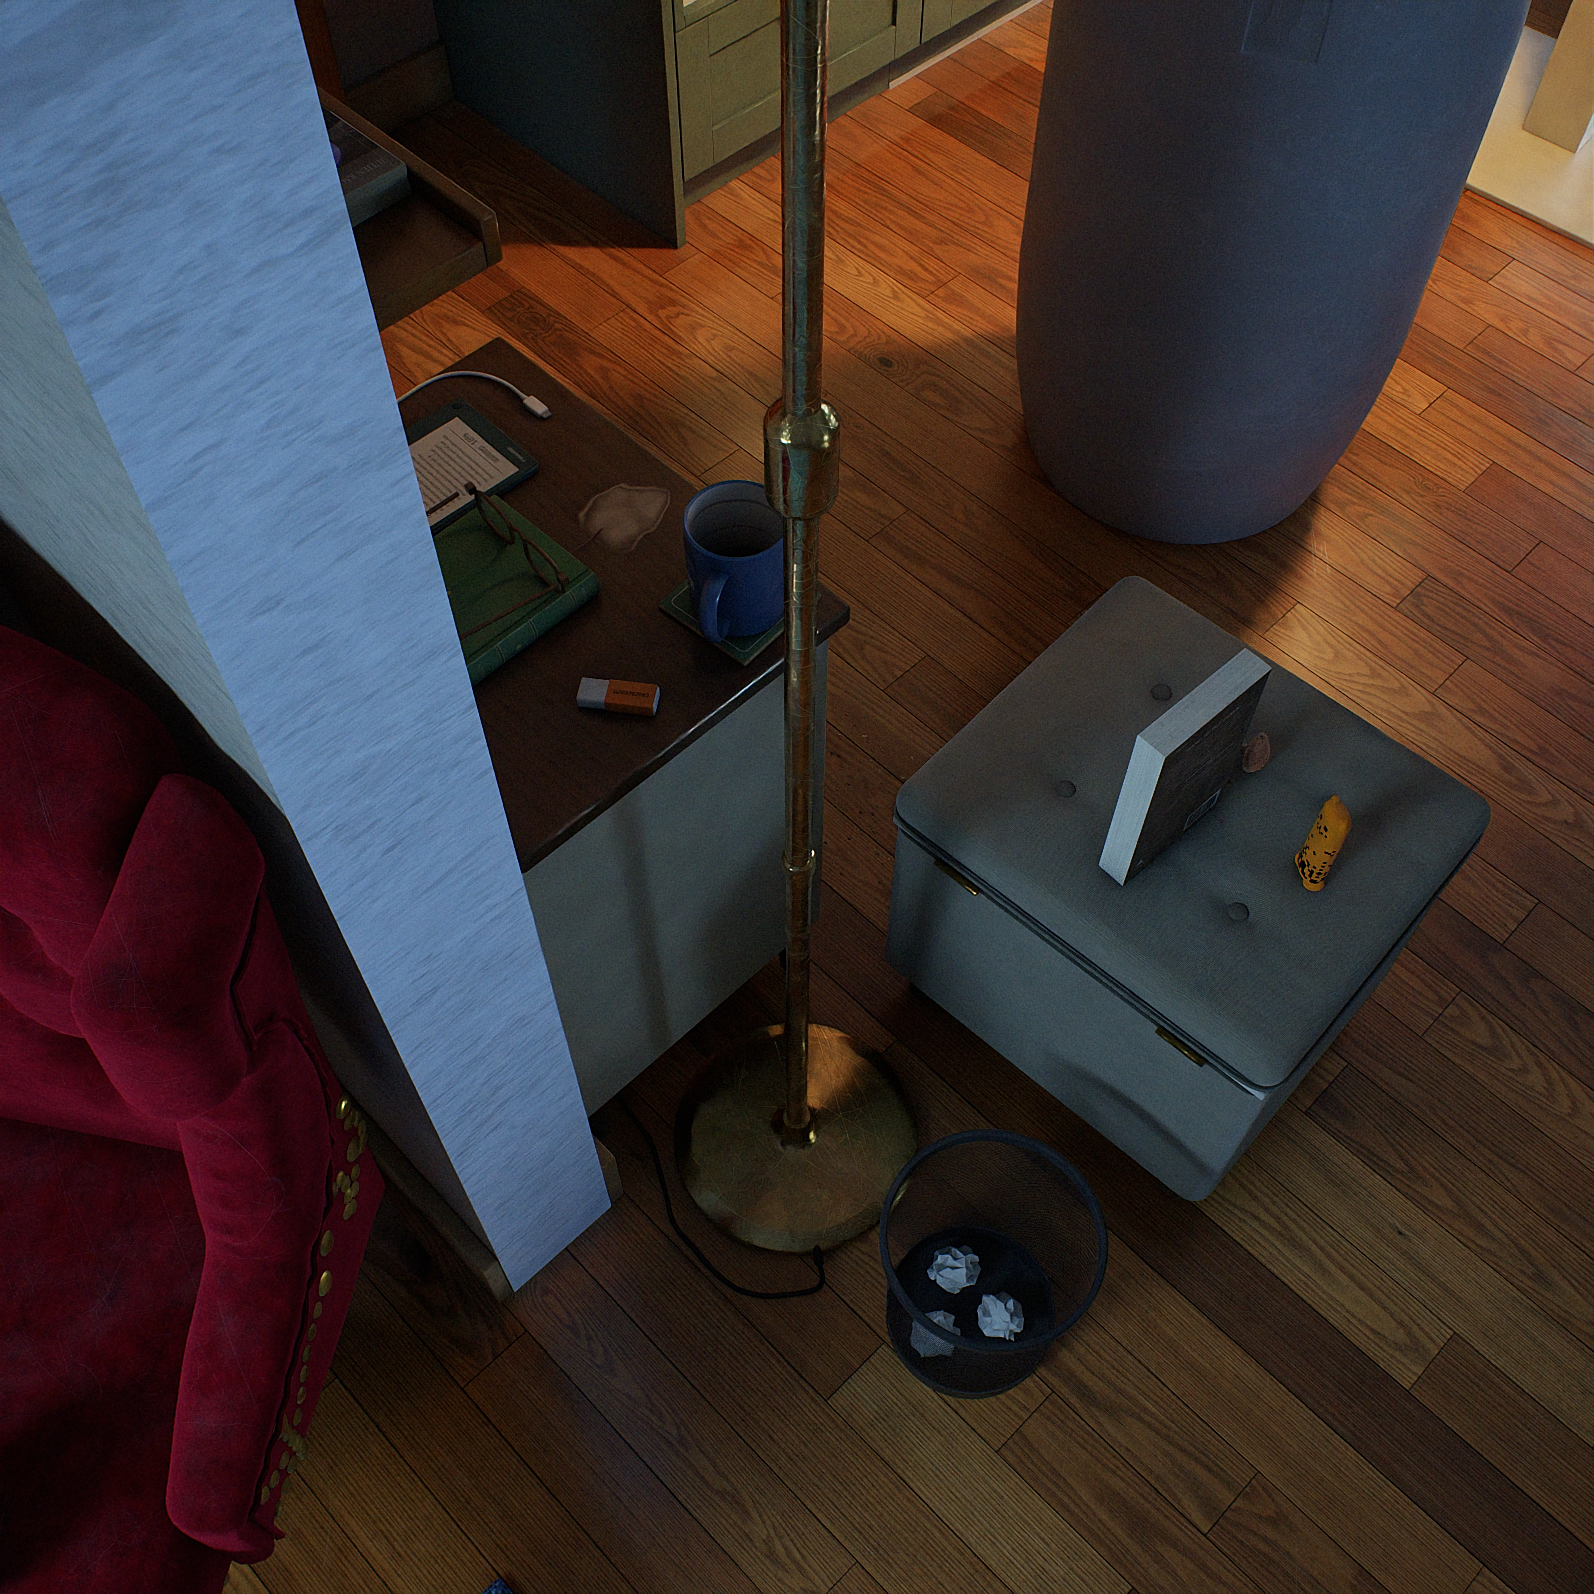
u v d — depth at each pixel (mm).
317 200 669
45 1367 1154
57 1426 1131
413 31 2636
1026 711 1548
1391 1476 1552
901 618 2133
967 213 2587
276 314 690
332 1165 1152
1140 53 1642
